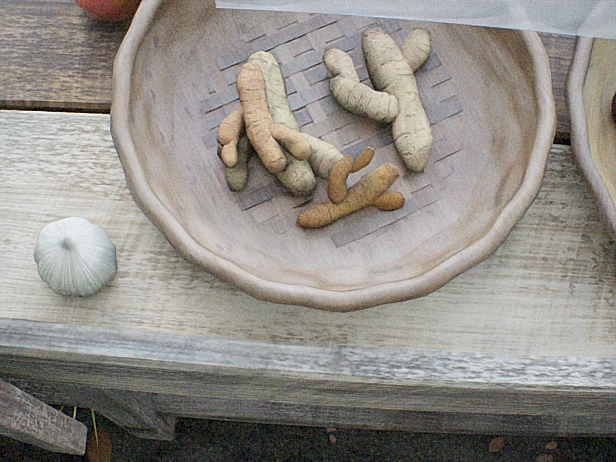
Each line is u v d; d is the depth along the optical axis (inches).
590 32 22.01
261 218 22.40
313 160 22.11
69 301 22.04
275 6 24.05
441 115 23.19
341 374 20.59
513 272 22.29
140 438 55.75
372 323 21.92
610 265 22.35
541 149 21.06
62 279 20.91
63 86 23.67
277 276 21.35
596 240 22.54
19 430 26.01
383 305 22.04
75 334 20.81
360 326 21.90
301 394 23.06
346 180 22.69
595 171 20.95
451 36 23.71
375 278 21.42
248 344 20.76
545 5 24.46
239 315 21.97
